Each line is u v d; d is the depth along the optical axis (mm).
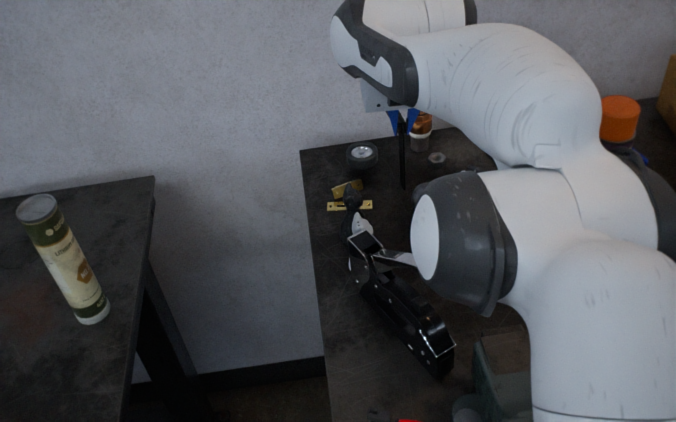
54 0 1112
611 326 387
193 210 1467
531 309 443
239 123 1319
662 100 1248
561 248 447
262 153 1376
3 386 974
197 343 1801
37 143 1306
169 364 1527
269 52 1218
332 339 967
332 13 1176
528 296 449
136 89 1244
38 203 914
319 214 1169
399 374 911
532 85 493
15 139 1294
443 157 1220
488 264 457
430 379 899
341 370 926
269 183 1434
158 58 1204
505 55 529
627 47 1283
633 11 1231
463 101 557
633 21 1245
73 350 1009
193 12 1150
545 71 495
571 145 502
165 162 1368
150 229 1267
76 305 1010
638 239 477
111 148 1331
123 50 1187
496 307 975
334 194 1186
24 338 1038
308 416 1870
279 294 1692
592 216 473
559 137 498
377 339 958
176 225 1493
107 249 1167
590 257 410
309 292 1698
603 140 995
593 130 507
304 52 1224
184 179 1404
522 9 1206
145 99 1261
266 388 1953
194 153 1360
